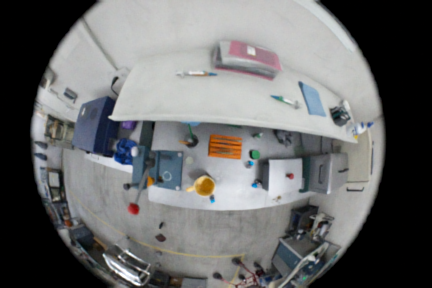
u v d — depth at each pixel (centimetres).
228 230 118.9
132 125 50.6
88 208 110.6
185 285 61.9
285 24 13.3
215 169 54.4
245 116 24.9
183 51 30.3
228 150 53.4
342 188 58.0
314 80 29.8
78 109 60.5
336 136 23.4
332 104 27.6
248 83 27.1
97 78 33.7
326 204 79.6
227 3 12.0
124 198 125.4
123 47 22.9
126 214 119.3
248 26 18.9
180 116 23.8
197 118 24.5
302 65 26.1
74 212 94.5
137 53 28.2
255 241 112.3
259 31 19.6
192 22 19.3
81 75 24.7
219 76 27.4
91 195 119.7
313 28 8.3
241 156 55.7
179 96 26.0
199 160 55.3
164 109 25.3
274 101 26.1
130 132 52.0
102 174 131.5
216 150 53.4
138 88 26.9
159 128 58.7
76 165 130.5
